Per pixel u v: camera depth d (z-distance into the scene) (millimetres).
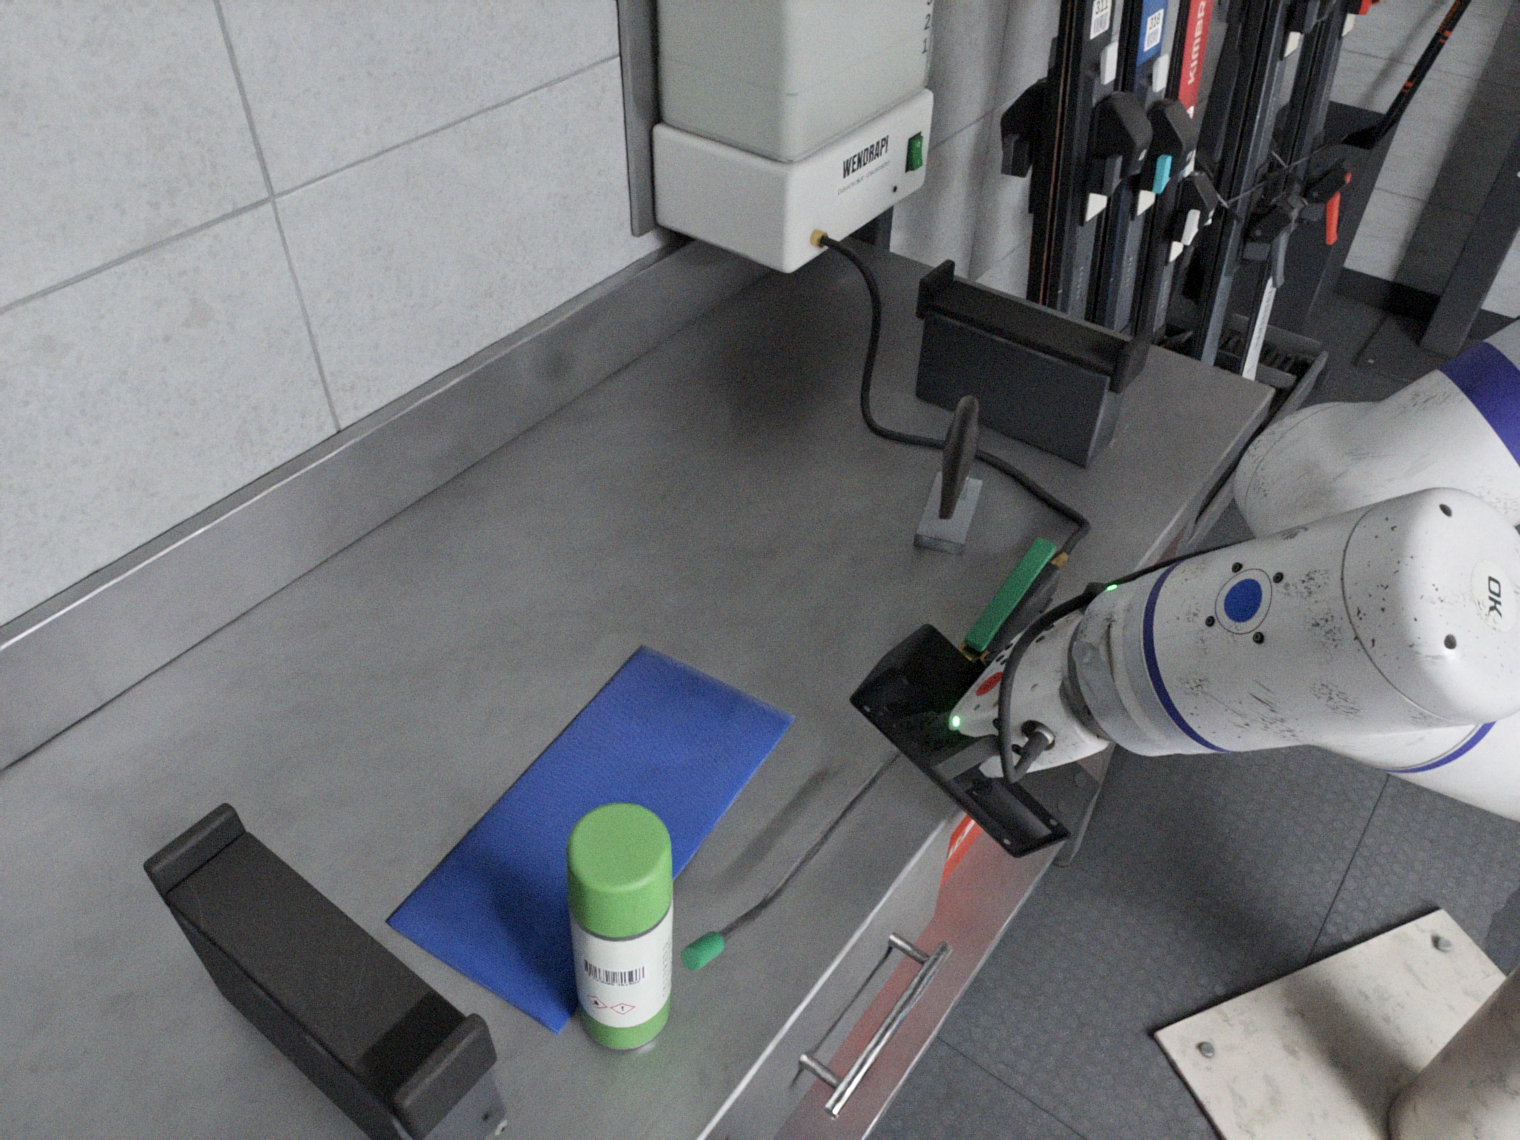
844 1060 1416
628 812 616
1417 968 1721
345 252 941
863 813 847
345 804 847
